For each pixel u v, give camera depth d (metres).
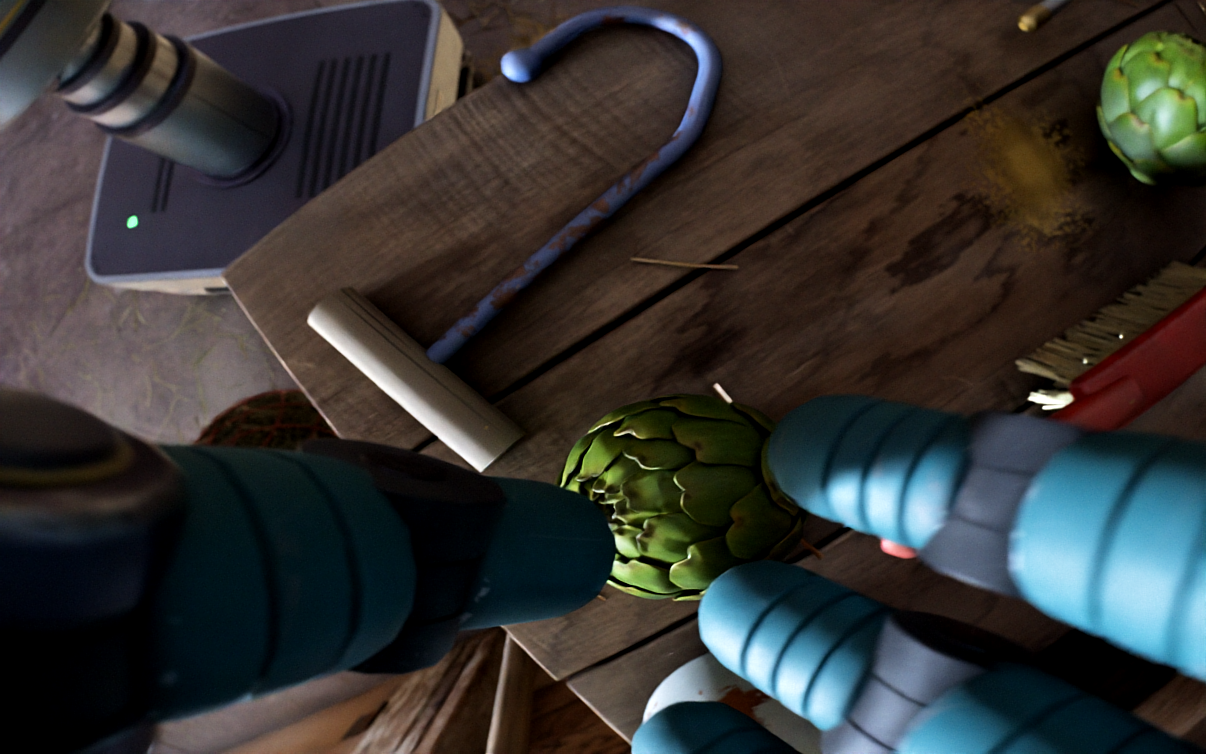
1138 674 0.277
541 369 0.307
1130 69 0.196
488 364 0.296
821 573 0.288
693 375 0.288
